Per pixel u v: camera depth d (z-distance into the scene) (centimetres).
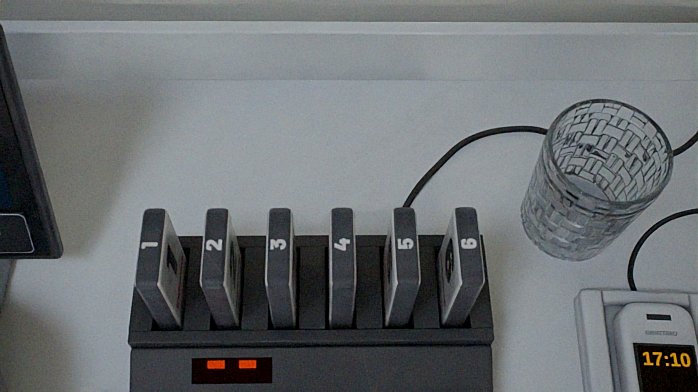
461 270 42.2
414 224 43.5
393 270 42.6
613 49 59.3
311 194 57.3
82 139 59.1
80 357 51.0
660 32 57.9
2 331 51.7
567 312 53.4
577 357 51.9
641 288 54.4
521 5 59.5
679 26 58.2
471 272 42.0
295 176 58.0
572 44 58.7
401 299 43.6
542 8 59.8
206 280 41.5
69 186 57.1
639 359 48.2
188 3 58.6
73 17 59.8
